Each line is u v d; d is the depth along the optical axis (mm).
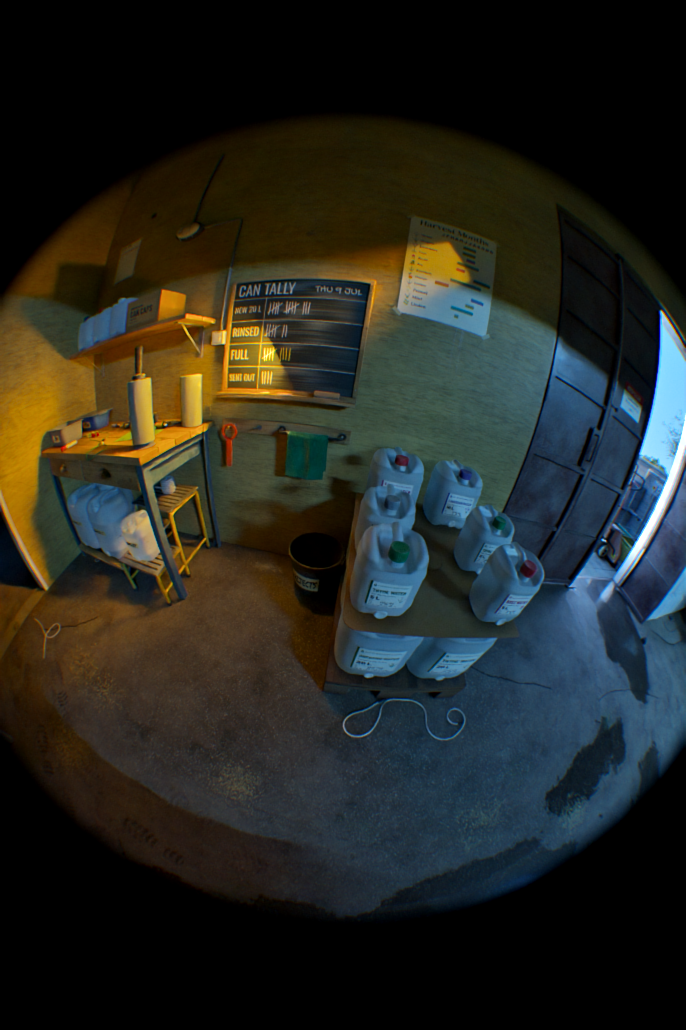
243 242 627
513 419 1016
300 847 306
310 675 968
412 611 698
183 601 1148
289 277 746
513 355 845
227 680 865
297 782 555
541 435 1081
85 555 1165
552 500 1276
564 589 1588
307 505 1395
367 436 1162
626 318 460
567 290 557
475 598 683
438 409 1053
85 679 572
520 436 1054
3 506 447
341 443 1172
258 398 1095
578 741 537
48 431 683
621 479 1084
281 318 868
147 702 649
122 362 945
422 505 1264
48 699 350
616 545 1921
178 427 1018
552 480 1207
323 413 1119
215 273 719
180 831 223
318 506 1393
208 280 738
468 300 743
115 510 976
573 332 709
